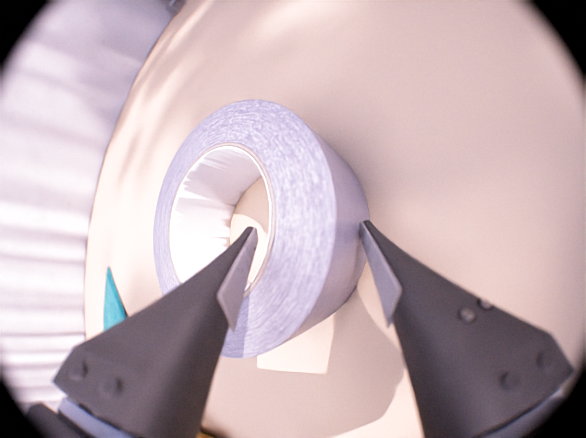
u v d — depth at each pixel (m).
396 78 0.112
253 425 0.140
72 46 0.282
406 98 0.109
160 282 0.131
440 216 0.096
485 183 0.085
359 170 0.122
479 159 0.087
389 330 0.103
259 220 0.156
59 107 0.336
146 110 0.333
